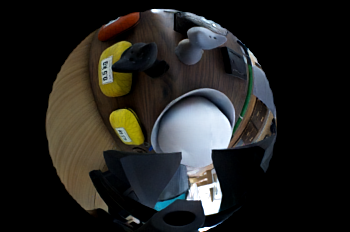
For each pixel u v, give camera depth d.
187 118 0.101
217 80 0.111
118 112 0.160
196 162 0.116
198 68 0.106
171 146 0.133
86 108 0.145
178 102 0.144
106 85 0.103
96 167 0.166
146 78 0.135
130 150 0.342
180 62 0.106
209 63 0.091
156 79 0.136
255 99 0.434
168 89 0.148
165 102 0.168
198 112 0.097
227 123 0.088
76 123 0.107
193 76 0.120
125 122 0.163
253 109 0.581
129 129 0.174
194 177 3.757
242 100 0.113
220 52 0.058
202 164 0.118
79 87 0.092
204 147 0.094
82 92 0.112
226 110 0.115
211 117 0.090
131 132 0.181
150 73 0.091
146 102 0.173
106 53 0.057
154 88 0.149
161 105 0.174
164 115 0.159
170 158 0.061
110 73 0.086
